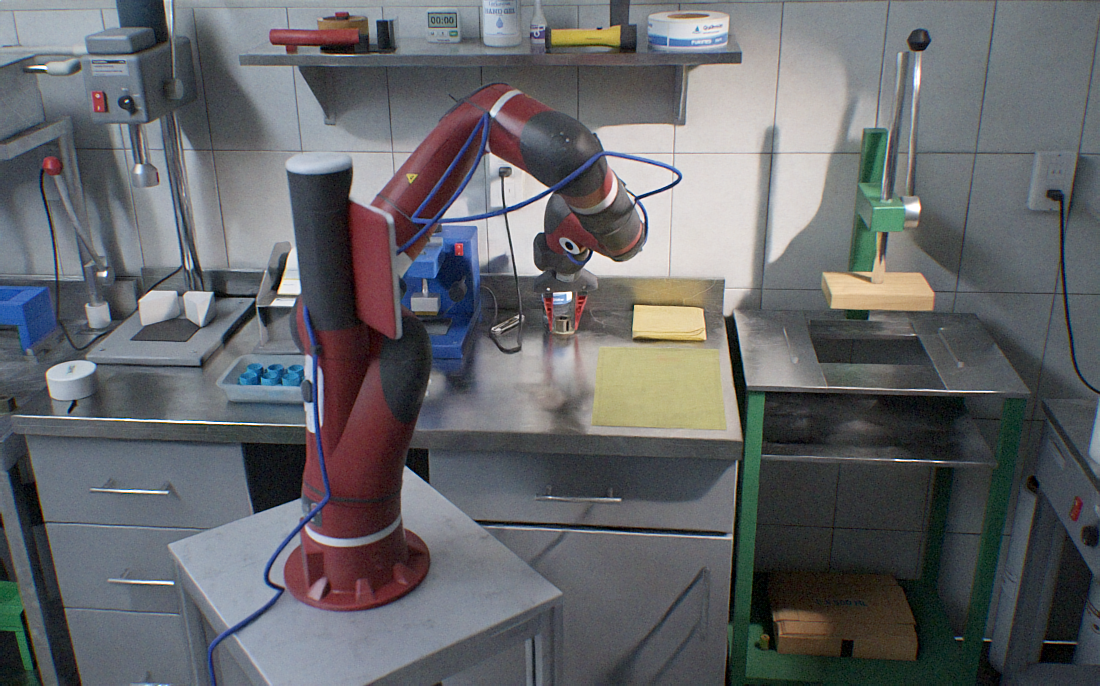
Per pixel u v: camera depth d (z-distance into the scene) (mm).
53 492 2110
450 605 1516
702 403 2005
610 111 2286
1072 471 1935
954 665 2331
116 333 2334
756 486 2138
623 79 2258
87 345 2471
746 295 2408
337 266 1386
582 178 1625
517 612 1499
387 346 1471
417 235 1512
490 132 1661
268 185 2438
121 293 2558
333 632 1470
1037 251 2298
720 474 1928
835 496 2575
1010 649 2304
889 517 2580
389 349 1469
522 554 2042
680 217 2357
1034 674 2296
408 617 1495
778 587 2508
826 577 2539
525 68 2273
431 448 1954
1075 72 2153
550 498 1937
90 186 2489
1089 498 1855
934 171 2259
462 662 1466
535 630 1530
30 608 2206
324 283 1392
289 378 2083
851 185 2289
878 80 2202
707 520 1967
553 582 2058
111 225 2521
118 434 2017
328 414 1455
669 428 1920
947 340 2188
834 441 2152
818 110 2238
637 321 2341
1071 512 1911
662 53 2011
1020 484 2412
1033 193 2226
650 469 1940
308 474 1506
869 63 2192
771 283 2391
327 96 2336
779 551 2650
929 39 2043
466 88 2303
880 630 2361
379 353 1467
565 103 2291
